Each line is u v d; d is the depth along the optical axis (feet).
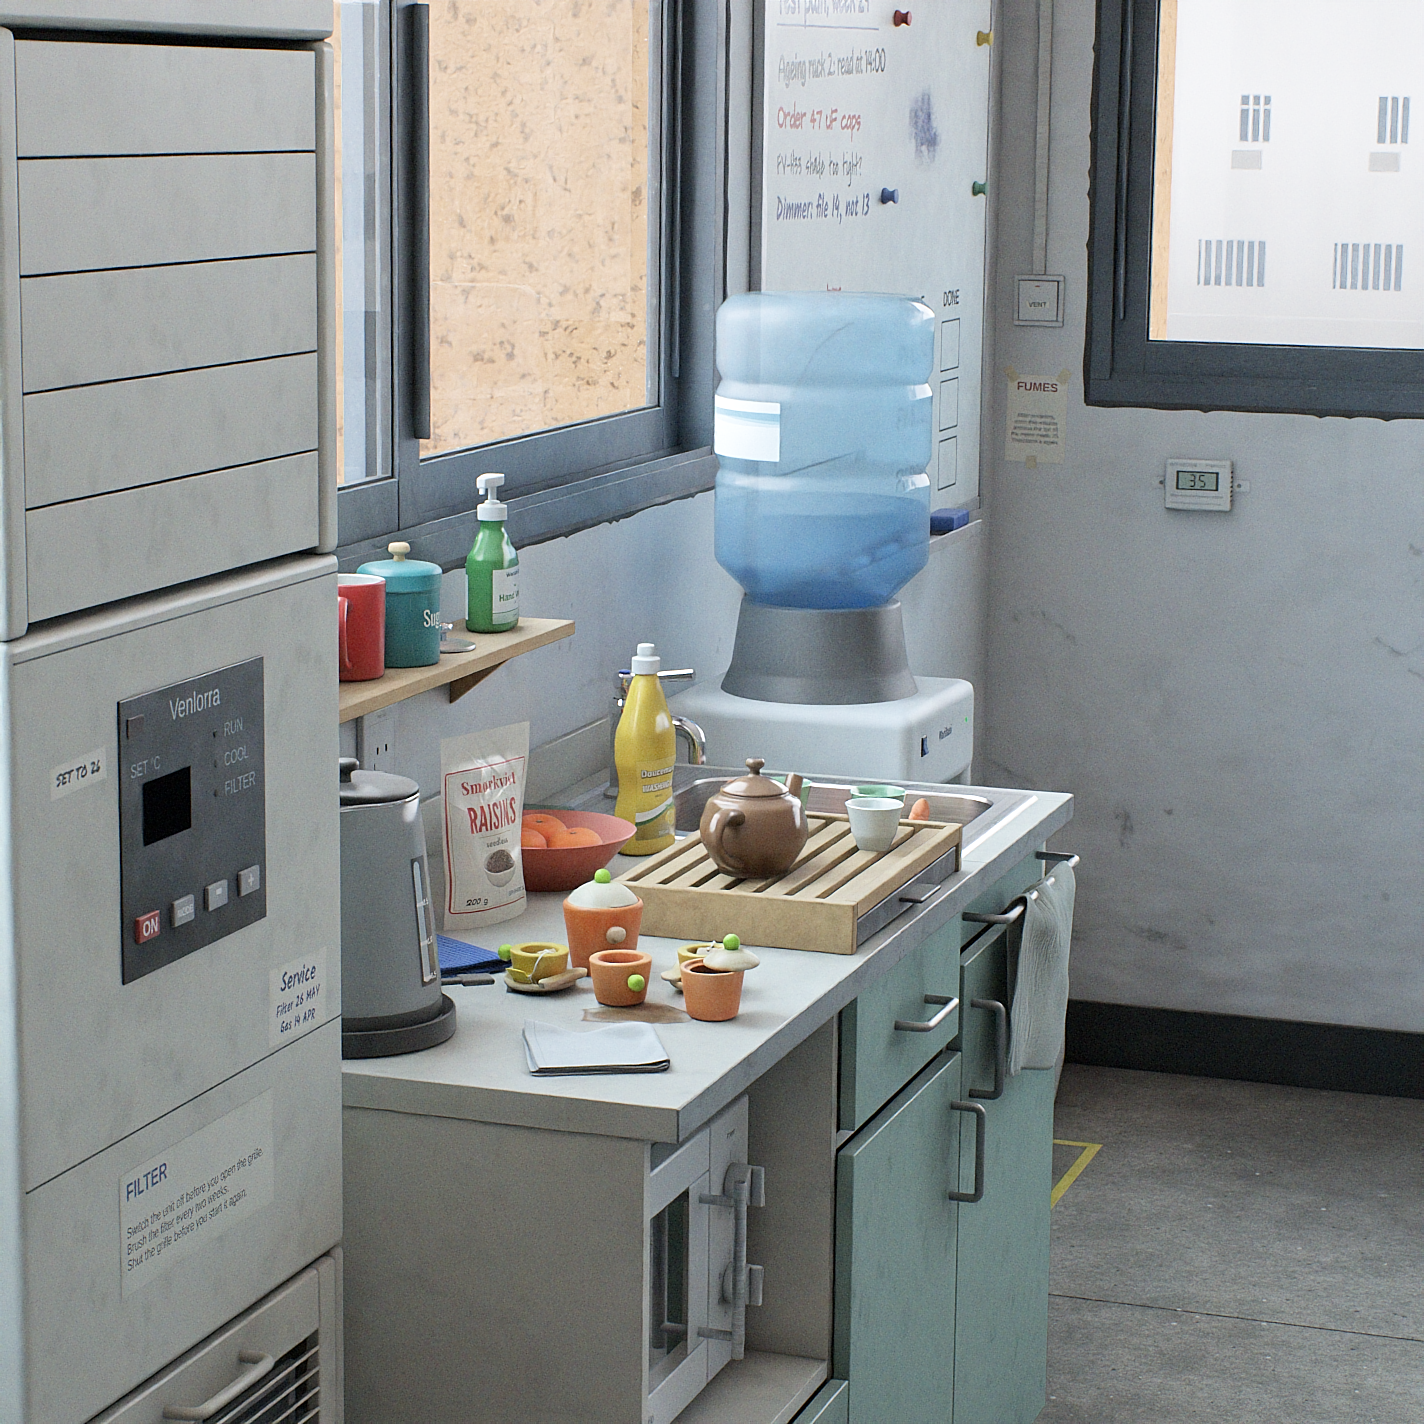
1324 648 18.939
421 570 11.217
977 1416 12.677
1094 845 19.549
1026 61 18.958
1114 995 19.653
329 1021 8.931
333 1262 9.044
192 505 8.052
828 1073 10.826
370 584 10.919
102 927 7.753
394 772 11.808
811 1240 10.936
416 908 9.645
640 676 12.096
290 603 8.549
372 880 9.549
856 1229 10.960
